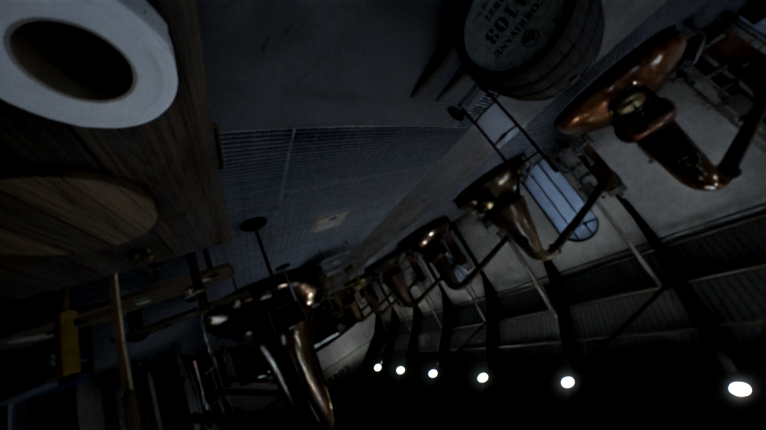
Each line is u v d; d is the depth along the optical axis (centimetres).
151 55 19.5
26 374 138.4
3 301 40.6
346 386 2029.5
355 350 2241.4
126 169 32.8
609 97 384.0
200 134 35.1
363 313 2481.1
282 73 117.6
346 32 114.3
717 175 349.7
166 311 341.8
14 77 15.4
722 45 439.4
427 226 924.8
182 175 40.0
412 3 115.6
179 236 55.4
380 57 139.4
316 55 118.1
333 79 137.8
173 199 43.8
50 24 16.9
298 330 520.2
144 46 18.6
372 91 163.4
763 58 400.9
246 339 478.7
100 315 152.0
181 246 59.7
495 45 110.0
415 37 137.2
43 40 17.4
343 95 153.6
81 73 20.2
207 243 65.6
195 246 63.5
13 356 139.3
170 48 20.9
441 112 235.2
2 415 181.5
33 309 134.8
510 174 623.4
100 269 49.3
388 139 237.8
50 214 29.7
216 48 90.8
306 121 158.0
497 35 107.8
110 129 26.9
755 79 416.9
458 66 181.4
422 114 222.0
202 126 34.1
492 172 630.0
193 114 31.7
